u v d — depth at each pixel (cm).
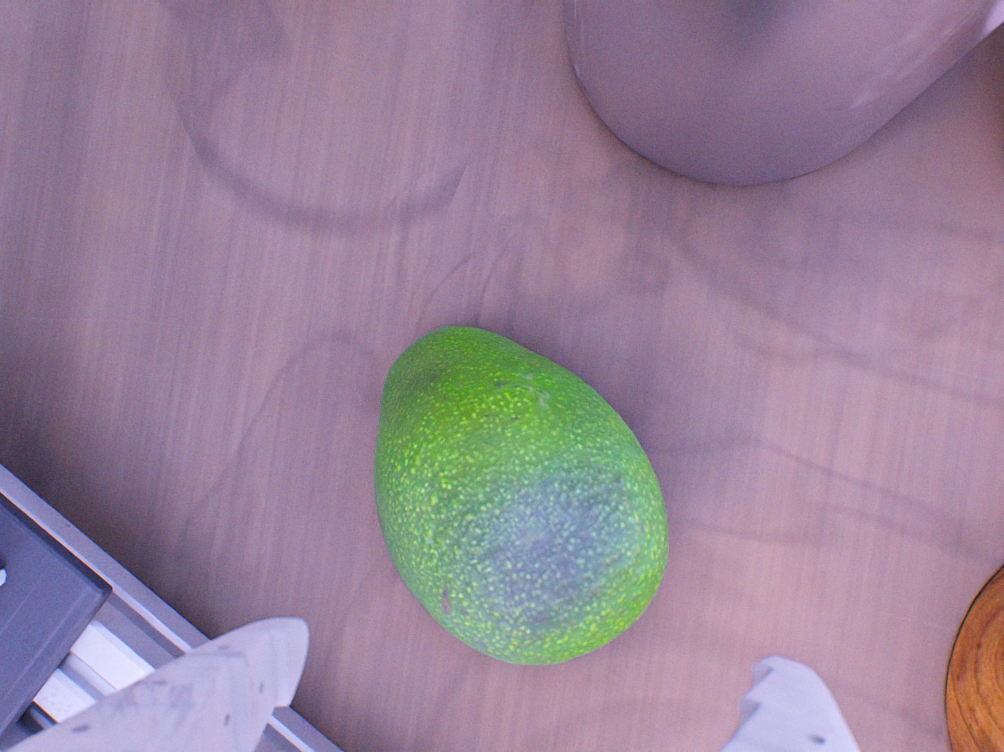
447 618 14.6
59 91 23.4
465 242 21.9
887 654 20.5
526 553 13.6
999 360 20.3
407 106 22.2
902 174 20.7
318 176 22.4
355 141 22.3
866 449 20.7
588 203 21.6
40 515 22.2
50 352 23.3
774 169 19.2
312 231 22.4
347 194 22.3
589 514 13.8
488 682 21.7
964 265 20.5
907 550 20.5
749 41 12.8
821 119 15.7
